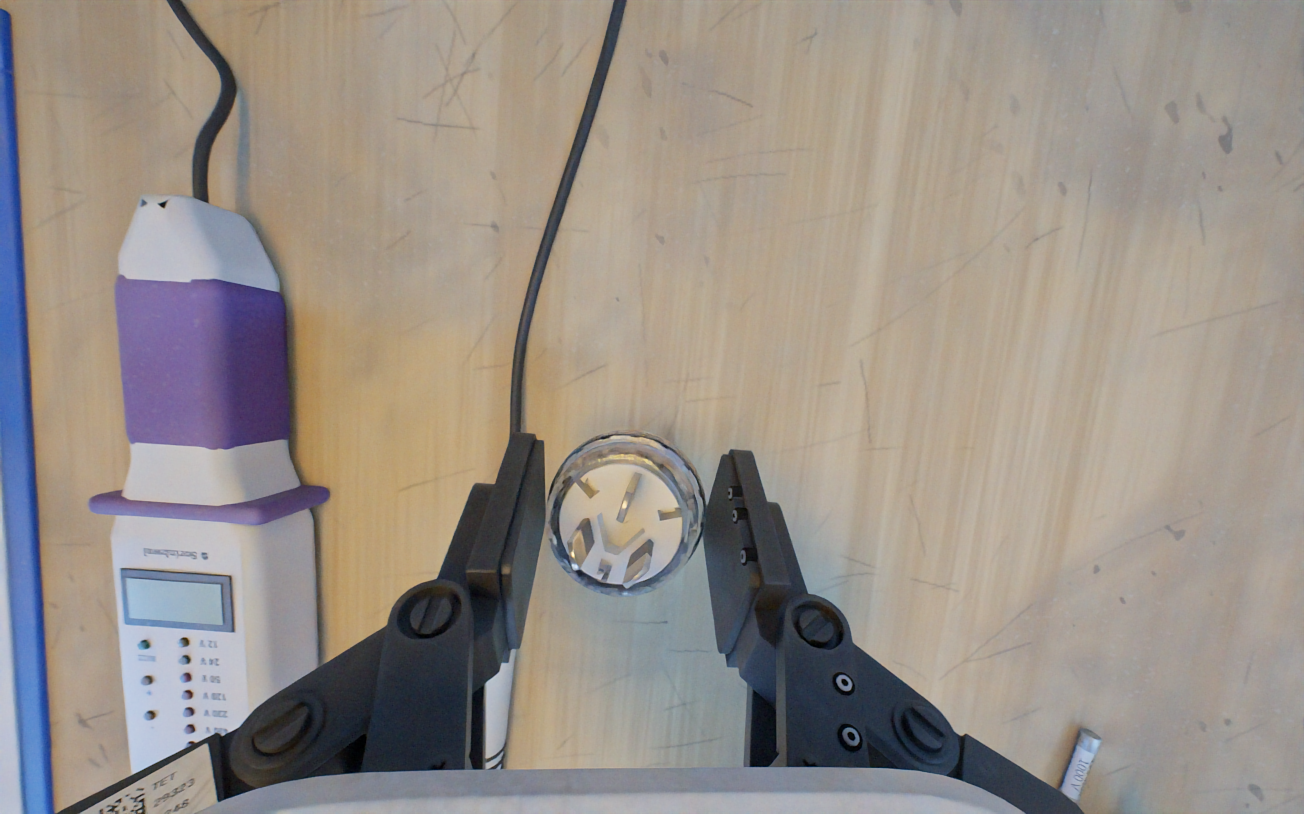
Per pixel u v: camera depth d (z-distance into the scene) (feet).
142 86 0.550
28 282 0.582
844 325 0.555
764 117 0.531
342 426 0.590
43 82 0.553
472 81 0.537
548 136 0.541
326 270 0.568
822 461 0.575
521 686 0.625
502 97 0.538
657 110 0.534
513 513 0.298
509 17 0.527
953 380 0.558
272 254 0.568
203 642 0.523
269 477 0.550
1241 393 0.549
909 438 0.568
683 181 0.542
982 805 0.172
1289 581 0.573
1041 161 0.527
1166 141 0.520
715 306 0.557
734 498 0.337
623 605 0.606
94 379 0.594
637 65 0.529
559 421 0.580
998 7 0.510
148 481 0.503
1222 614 0.581
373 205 0.557
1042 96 0.519
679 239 0.550
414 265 0.564
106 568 0.625
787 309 0.555
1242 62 0.508
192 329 0.480
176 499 0.505
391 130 0.546
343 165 0.553
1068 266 0.539
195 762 0.204
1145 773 0.610
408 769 0.193
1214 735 0.600
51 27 0.545
